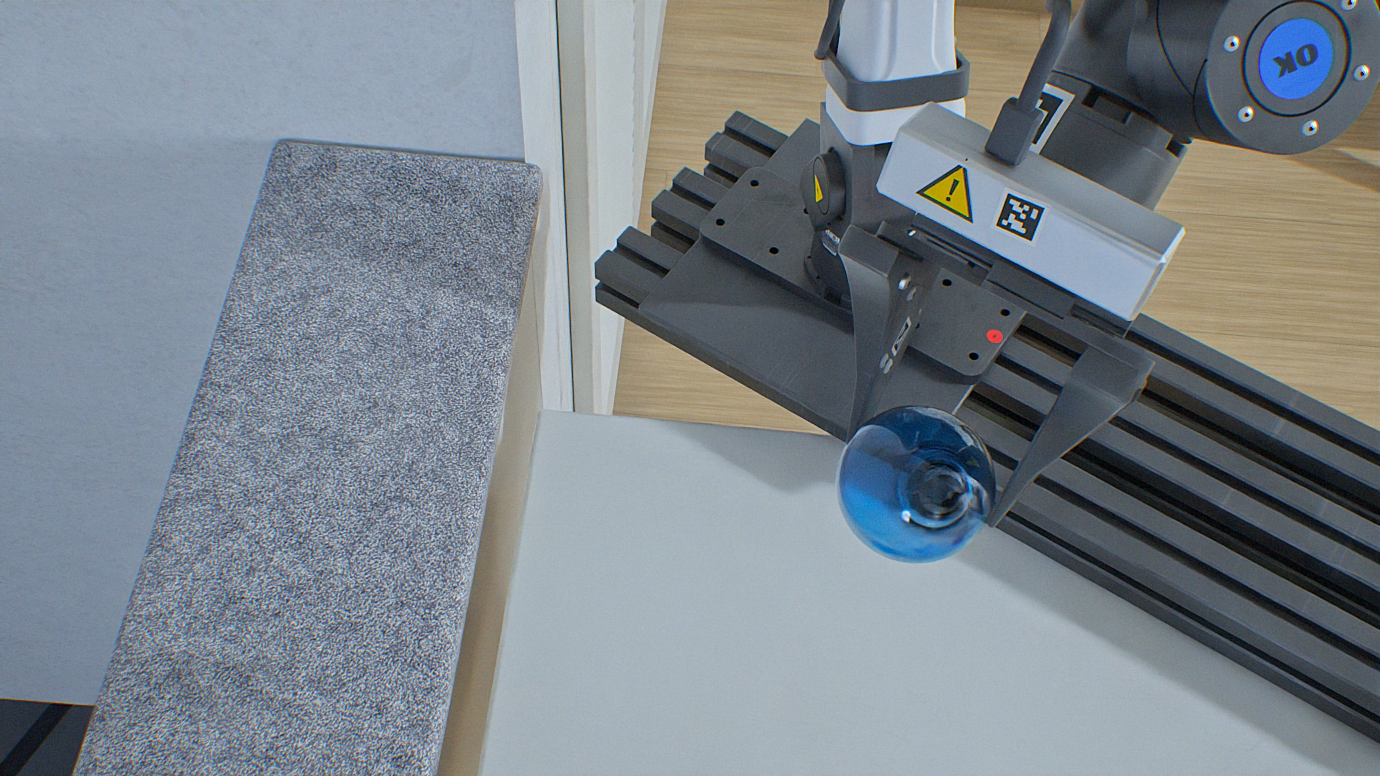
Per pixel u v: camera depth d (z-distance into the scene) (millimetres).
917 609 930
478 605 1005
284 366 940
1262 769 883
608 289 1036
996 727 891
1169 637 926
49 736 3192
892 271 556
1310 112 494
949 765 877
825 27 793
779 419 1895
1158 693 906
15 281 1196
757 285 1003
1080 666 914
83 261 1169
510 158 1042
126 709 817
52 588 1603
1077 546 926
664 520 958
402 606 854
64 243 1154
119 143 1063
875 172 872
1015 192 493
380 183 1023
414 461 906
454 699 940
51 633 1688
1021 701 900
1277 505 939
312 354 946
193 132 1048
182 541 872
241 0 952
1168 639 925
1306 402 973
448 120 1019
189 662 832
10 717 3004
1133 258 484
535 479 972
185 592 855
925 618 927
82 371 1285
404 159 1036
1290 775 882
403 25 957
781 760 876
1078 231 489
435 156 1039
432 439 915
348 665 834
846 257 559
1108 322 539
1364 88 495
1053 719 895
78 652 1721
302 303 967
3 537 1524
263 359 942
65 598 1619
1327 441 958
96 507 1463
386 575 864
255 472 898
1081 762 881
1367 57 493
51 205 1121
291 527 879
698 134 2153
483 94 997
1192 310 2009
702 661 907
